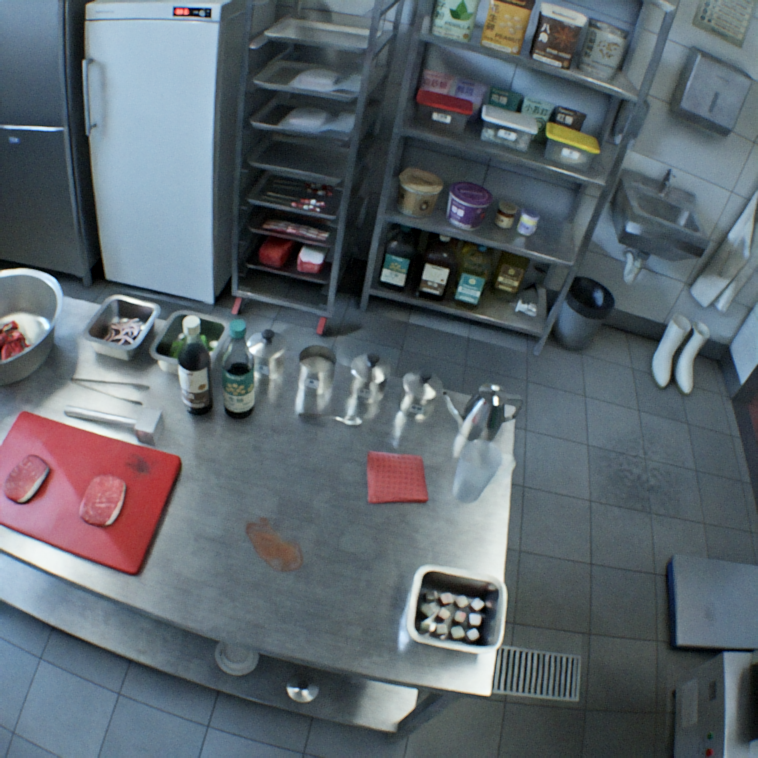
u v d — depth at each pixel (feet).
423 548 3.783
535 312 9.273
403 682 3.151
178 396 4.290
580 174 7.280
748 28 6.044
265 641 3.184
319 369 4.508
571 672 6.138
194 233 7.983
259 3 5.591
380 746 5.172
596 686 5.866
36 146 6.840
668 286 9.564
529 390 8.937
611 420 8.792
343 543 3.720
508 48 6.243
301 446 4.180
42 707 4.663
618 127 7.549
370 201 9.612
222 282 9.045
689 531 7.546
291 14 7.179
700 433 8.931
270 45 7.671
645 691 5.841
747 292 9.211
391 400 4.604
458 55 7.569
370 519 3.872
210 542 3.557
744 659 4.995
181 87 6.390
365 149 8.123
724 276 8.772
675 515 7.711
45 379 4.159
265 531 3.683
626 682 5.917
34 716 4.563
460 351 9.266
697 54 6.326
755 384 9.269
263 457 4.063
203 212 7.707
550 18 5.879
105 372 4.317
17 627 5.185
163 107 6.615
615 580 6.884
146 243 8.239
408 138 8.684
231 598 3.330
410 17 7.263
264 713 5.232
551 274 9.792
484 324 9.810
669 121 7.513
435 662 3.253
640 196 8.193
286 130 6.856
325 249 8.767
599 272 9.702
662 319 10.076
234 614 3.264
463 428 4.429
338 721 4.782
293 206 7.779
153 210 7.796
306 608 3.375
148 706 5.011
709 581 6.626
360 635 3.310
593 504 7.660
